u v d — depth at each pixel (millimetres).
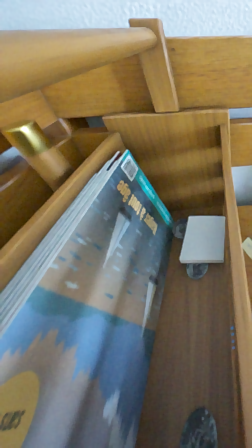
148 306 219
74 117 255
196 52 226
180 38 215
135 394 175
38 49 62
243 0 246
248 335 84
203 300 251
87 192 175
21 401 97
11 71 53
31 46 60
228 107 275
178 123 256
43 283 117
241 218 409
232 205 146
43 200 223
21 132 148
